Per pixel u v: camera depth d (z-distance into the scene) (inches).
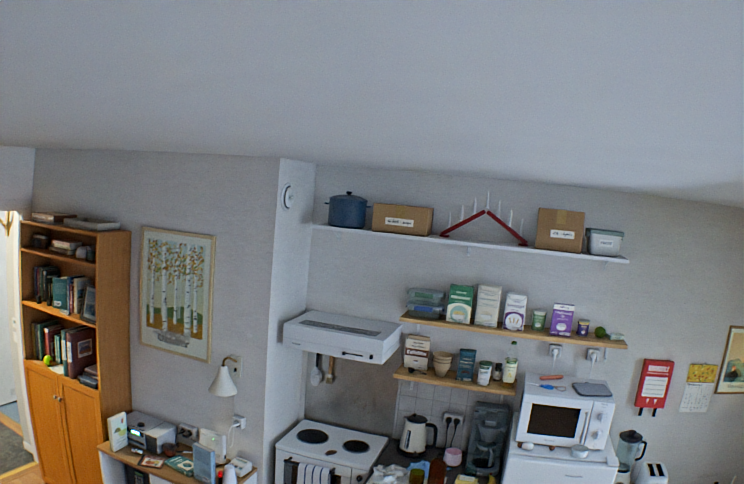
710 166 38.60
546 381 100.92
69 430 114.21
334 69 22.83
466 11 13.77
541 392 94.45
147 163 115.89
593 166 55.79
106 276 110.41
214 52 20.78
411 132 44.11
